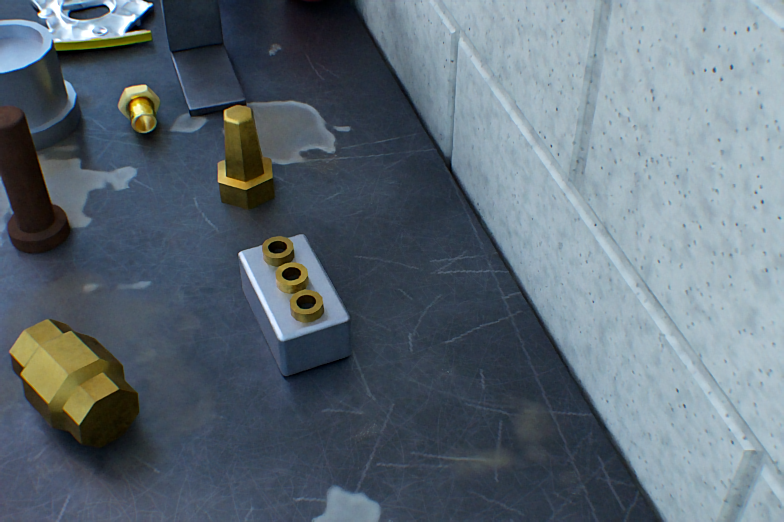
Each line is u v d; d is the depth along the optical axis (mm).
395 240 786
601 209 606
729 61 452
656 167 533
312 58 964
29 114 852
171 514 618
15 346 659
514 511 617
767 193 447
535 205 700
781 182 436
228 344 713
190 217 807
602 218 607
